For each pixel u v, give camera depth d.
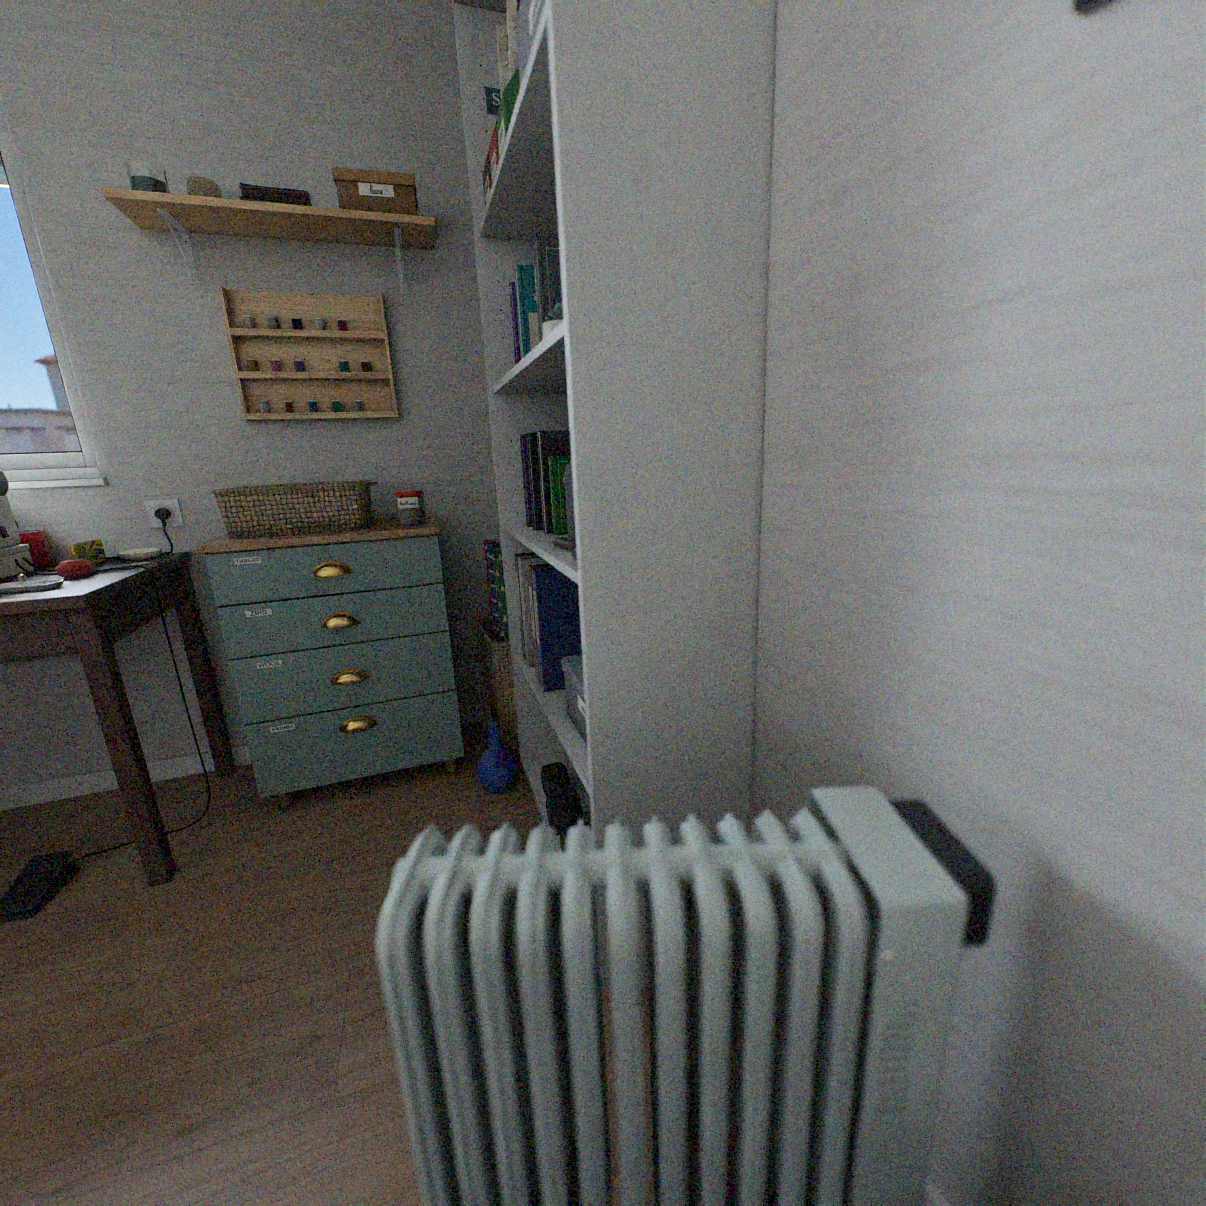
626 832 0.536
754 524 0.864
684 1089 0.486
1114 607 0.434
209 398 1.617
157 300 1.529
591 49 0.643
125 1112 0.865
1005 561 0.511
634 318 0.730
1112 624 0.437
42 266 1.497
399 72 1.591
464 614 2.011
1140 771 0.431
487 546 1.794
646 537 0.808
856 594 0.694
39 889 1.291
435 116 1.643
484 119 1.282
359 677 1.541
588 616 0.806
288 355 1.650
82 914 1.260
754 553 0.876
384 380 1.749
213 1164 0.796
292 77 1.516
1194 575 0.387
